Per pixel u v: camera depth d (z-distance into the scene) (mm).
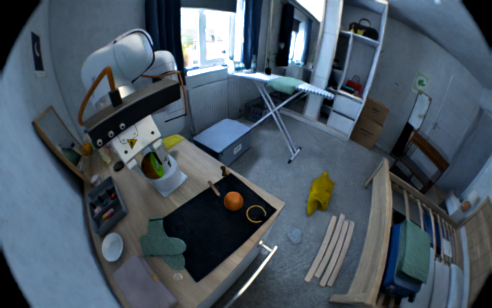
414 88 1277
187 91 1429
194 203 486
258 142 2011
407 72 1237
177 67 1178
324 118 2588
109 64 113
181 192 518
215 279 316
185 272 318
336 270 851
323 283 792
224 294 755
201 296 274
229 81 1814
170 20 770
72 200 308
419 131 1109
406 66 1193
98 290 155
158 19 708
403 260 405
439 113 1020
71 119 571
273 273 888
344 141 2203
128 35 117
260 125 2347
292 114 2586
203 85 1546
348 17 1343
